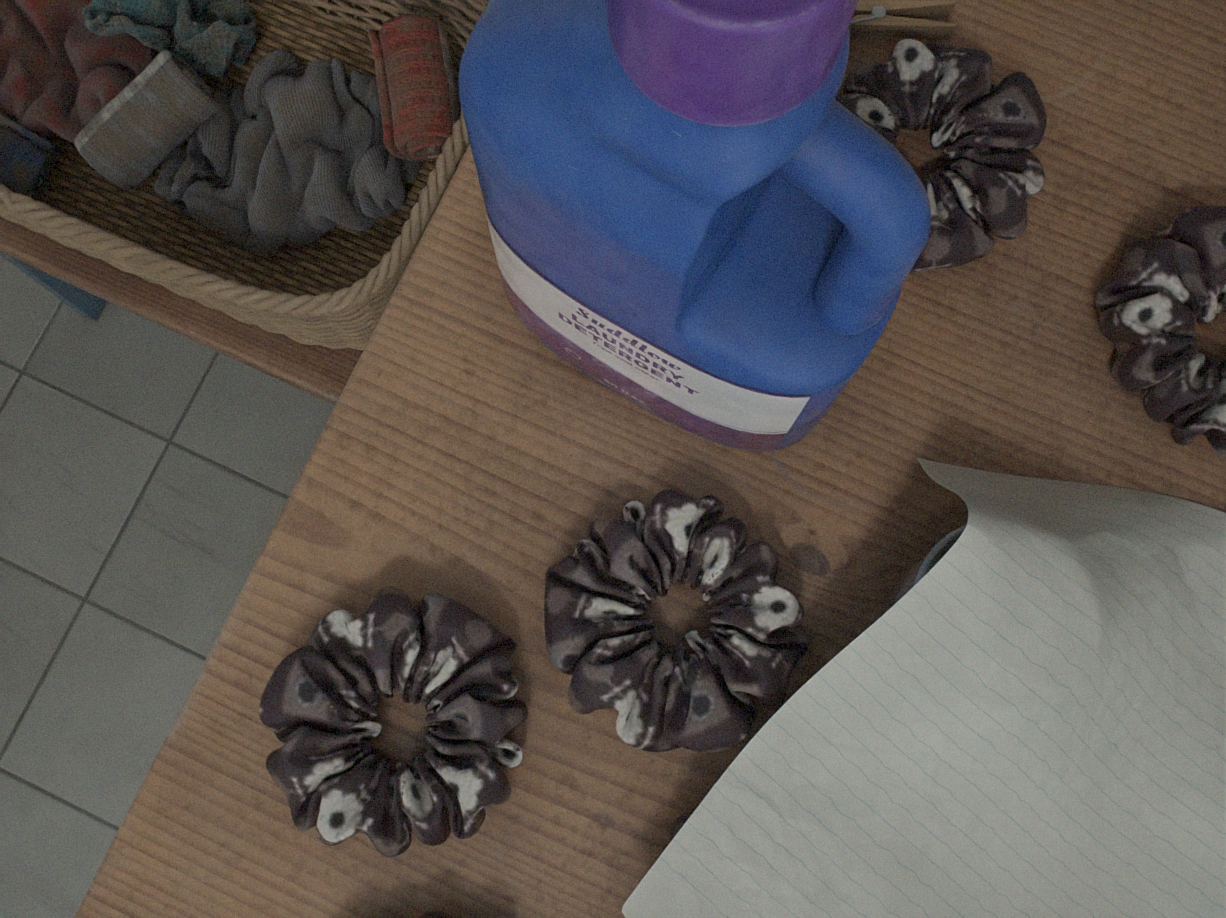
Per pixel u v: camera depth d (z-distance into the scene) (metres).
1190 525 0.481
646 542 0.463
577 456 0.498
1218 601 0.474
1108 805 0.460
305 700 0.447
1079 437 0.499
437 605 0.457
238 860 0.466
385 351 0.508
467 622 0.455
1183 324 0.480
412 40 0.901
